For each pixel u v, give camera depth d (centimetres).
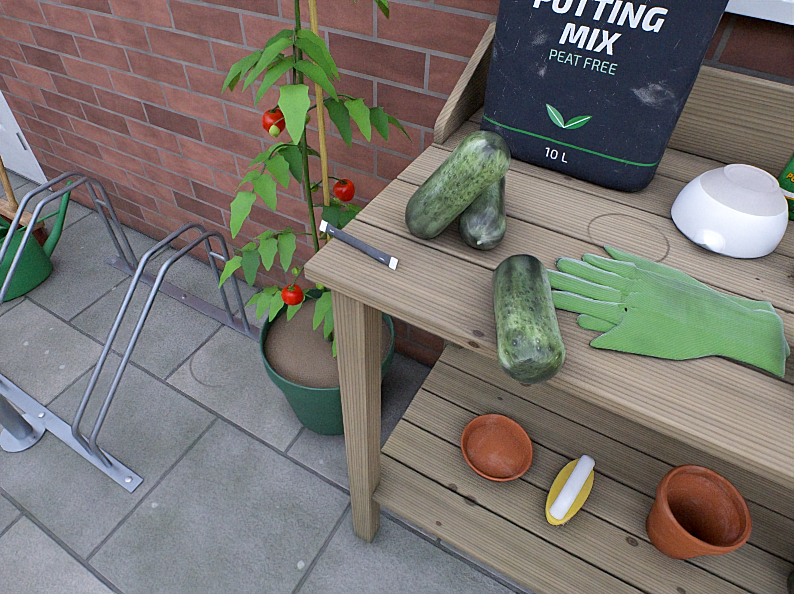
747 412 41.6
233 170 138.3
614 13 52.2
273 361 118.3
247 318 162.1
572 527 92.5
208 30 110.8
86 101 154.0
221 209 153.6
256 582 107.6
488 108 67.7
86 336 155.1
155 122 142.6
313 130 114.1
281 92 62.7
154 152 152.6
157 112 139.2
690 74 53.0
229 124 127.2
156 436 131.6
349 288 51.7
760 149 67.6
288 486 123.1
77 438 120.3
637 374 44.2
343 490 123.1
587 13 53.6
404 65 92.4
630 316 48.0
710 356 45.8
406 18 86.5
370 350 63.4
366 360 63.5
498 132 68.4
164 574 108.0
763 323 47.6
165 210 171.7
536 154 67.4
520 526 93.1
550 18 55.8
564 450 103.6
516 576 86.4
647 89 55.2
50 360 148.1
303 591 106.7
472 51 84.4
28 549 110.4
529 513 94.2
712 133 69.5
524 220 60.4
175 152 146.9
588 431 106.8
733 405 42.1
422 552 113.0
